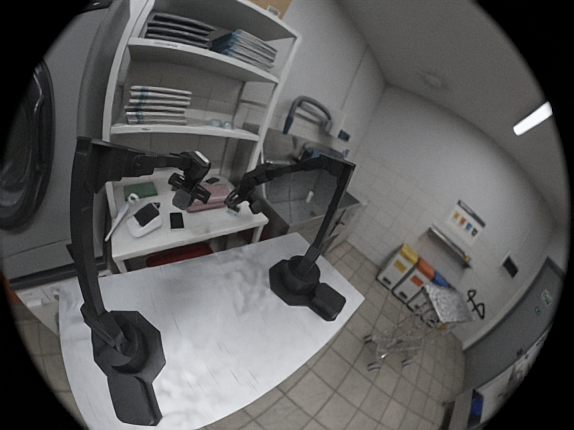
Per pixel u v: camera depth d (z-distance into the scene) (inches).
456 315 26.63
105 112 11.05
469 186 54.79
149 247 19.21
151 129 17.56
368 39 40.78
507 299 32.35
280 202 73.51
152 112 16.79
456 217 62.67
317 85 47.53
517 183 29.13
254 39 18.19
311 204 83.61
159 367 8.72
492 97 17.90
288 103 45.84
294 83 42.02
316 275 20.96
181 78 23.63
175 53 14.05
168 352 10.53
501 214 40.62
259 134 32.01
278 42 29.77
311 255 19.42
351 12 27.86
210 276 19.80
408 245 85.23
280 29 19.11
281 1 14.17
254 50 19.68
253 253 25.97
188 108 29.11
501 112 18.46
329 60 42.52
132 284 13.90
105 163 4.54
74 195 3.91
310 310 20.64
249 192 24.47
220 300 17.68
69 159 6.71
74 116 5.24
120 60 8.16
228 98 33.74
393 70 55.24
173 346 11.26
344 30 35.26
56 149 4.92
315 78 45.00
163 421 4.64
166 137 29.64
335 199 16.91
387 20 23.76
